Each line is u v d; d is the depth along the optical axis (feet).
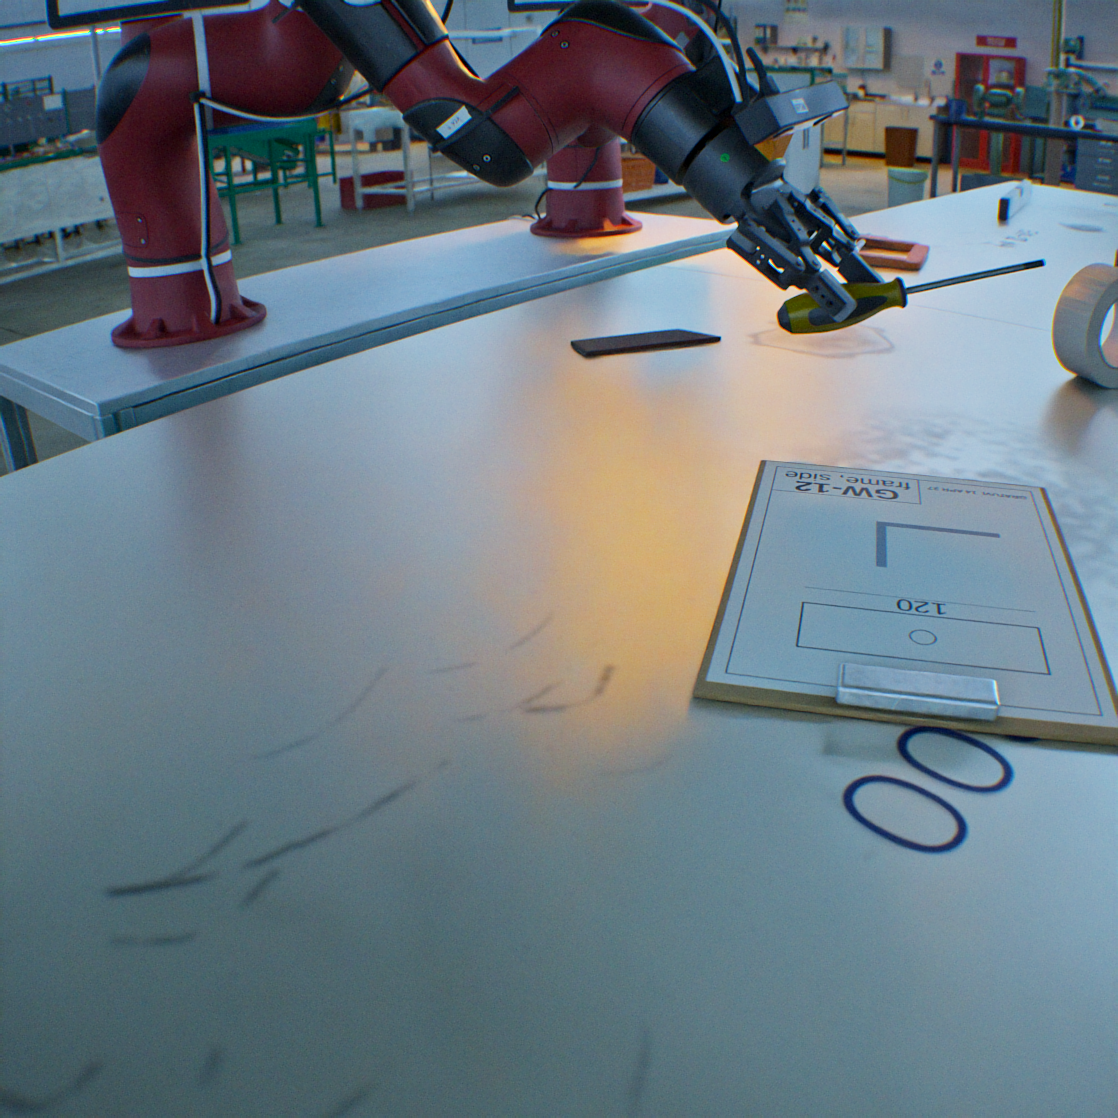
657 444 2.557
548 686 1.597
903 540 1.984
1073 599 1.735
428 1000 1.039
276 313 4.033
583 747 1.451
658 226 5.753
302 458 2.565
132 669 1.667
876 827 1.256
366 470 2.468
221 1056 0.958
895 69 41.484
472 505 2.250
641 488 2.303
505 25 41.562
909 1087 0.894
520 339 3.562
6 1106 0.865
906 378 3.034
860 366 3.157
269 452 2.618
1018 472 2.328
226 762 1.432
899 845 1.225
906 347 3.366
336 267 4.942
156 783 1.385
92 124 43.215
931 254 5.094
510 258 4.904
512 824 1.305
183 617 1.830
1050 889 1.123
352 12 2.195
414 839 1.282
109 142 3.287
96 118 3.251
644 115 2.379
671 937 1.114
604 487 2.316
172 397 3.251
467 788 1.375
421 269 4.743
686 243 5.334
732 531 2.083
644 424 2.697
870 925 1.106
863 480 2.269
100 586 1.954
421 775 1.403
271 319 3.935
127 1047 0.958
